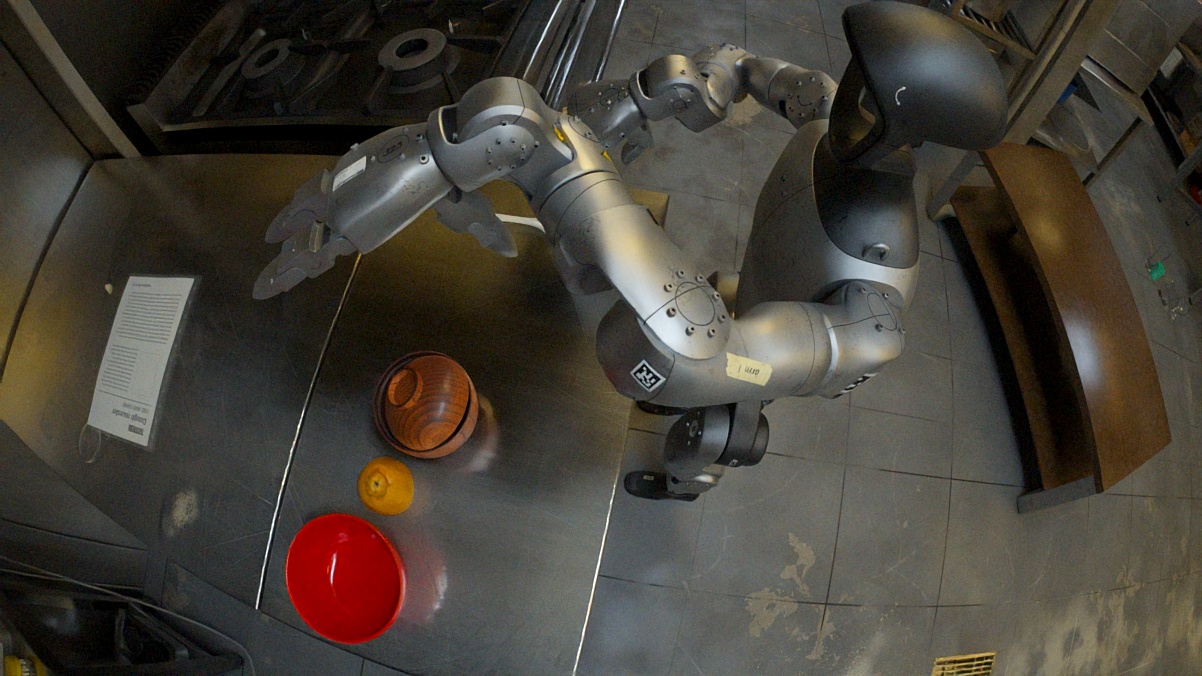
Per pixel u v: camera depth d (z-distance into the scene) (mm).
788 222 461
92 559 1030
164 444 650
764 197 523
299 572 531
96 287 763
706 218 1752
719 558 1364
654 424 1504
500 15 999
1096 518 1300
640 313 291
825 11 2269
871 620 1270
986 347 1573
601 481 641
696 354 293
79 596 881
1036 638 1167
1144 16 890
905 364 1556
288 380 689
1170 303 1650
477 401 618
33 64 545
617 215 306
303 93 844
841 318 360
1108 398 1035
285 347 708
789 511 1404
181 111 887
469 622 577
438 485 639
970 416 1484
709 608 1314
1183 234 1859
